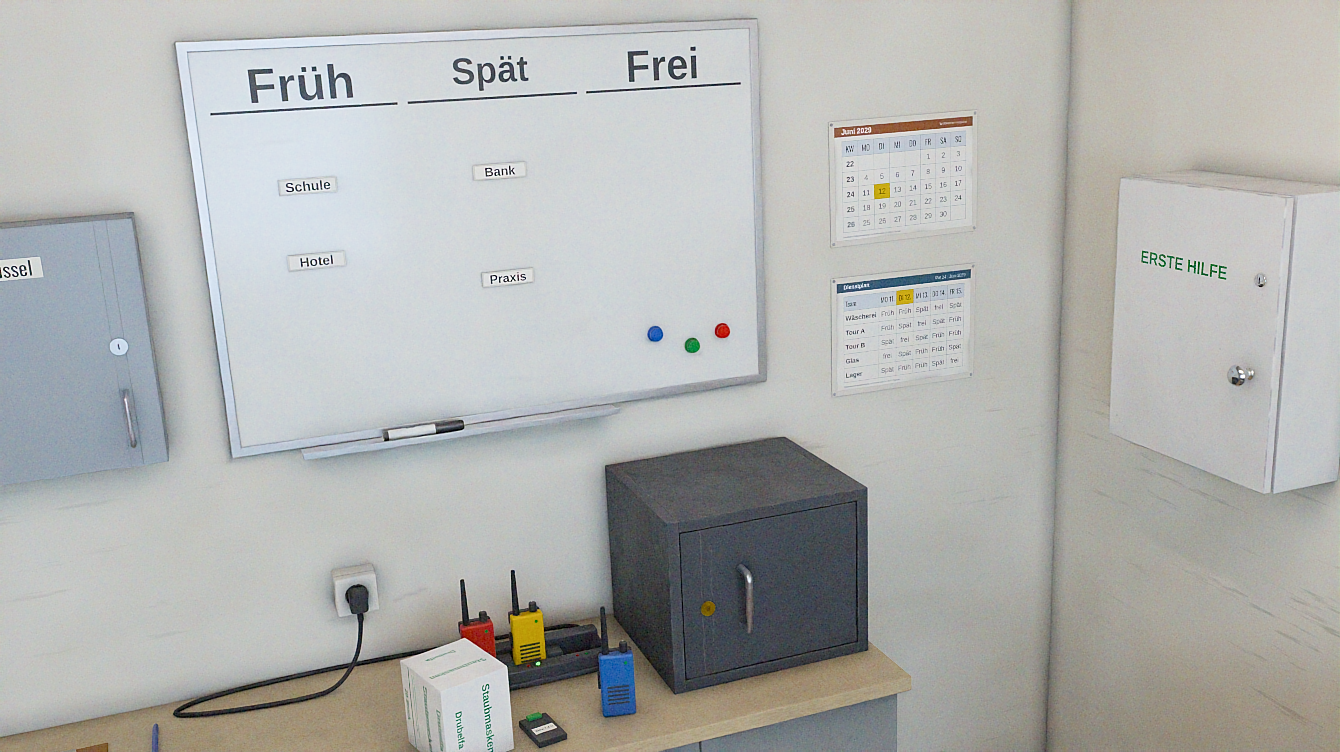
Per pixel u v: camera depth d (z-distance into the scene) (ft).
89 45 6.122
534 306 7.159
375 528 7.167
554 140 6.987
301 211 6.597
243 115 6.394
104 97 6.195
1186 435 6.845
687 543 6.633
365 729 6.599
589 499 7.597
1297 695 7.001
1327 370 6.349
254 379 6.702
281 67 6.407
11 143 6.097
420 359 6.995
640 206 7.249
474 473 7.303
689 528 6.609
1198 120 7.137
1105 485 8.317
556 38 6.866
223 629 6.988
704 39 7.163
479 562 7.436
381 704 6.845
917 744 8.915
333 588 7.154
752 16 7.282
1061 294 8.489
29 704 6.710
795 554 6.885
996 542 8.763
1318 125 6.383
